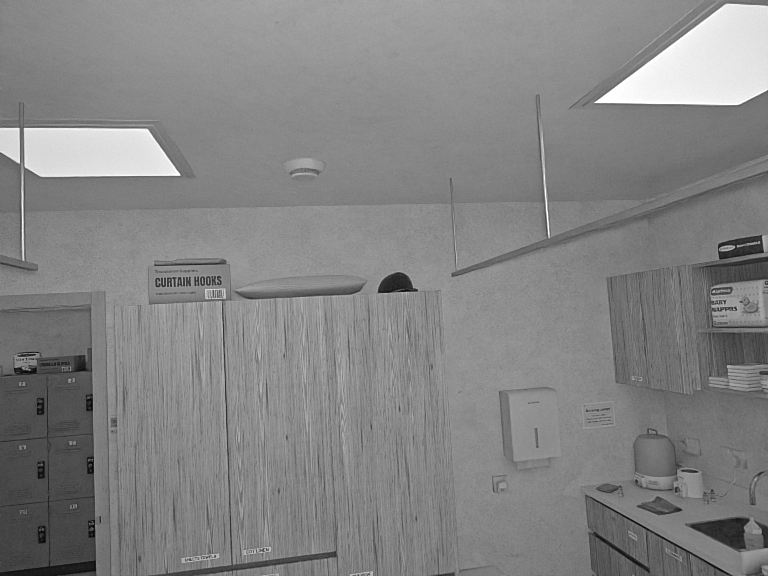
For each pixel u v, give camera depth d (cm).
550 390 302.4
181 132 181.1
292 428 238.3
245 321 238.6
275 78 146.4
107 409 273.4
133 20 116.0
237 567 233.1
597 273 327.0
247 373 237.0
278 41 127.8
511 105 174.7
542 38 133.6
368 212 305.7
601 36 134.3
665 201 108.7
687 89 169.0
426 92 161.0
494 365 311.1
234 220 292.6
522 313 316.6
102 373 273.9
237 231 292.4
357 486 241.1
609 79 158.7
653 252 331.8
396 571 241.0
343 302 246.8
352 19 120.5
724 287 255.3
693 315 265.8
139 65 135.2
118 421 226.5
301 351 241.7
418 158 225.1
